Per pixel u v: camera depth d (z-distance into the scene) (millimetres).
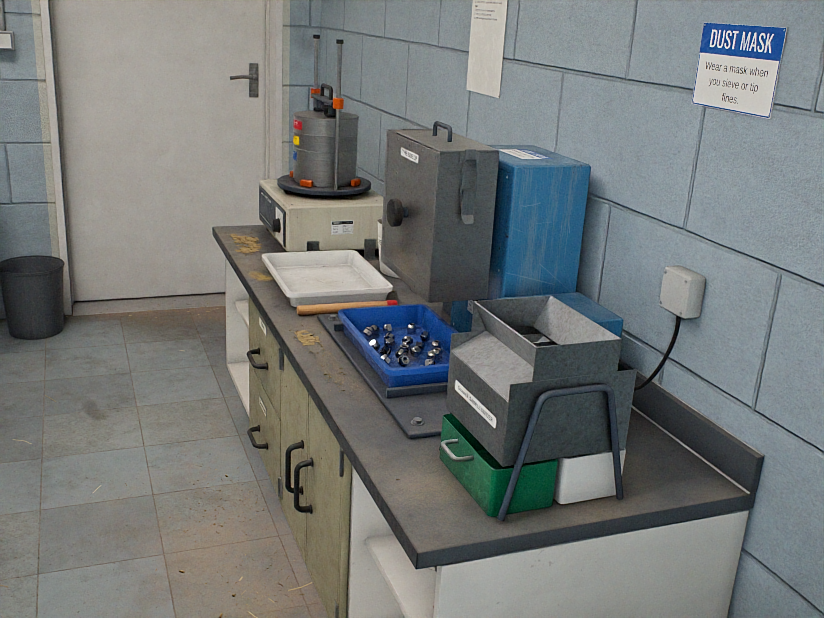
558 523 1380
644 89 1725
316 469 1927
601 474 1438
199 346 3610
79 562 2223
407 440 1614
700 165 1587
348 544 1782
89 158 3838
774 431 1459
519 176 1767
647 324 1768
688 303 1586
